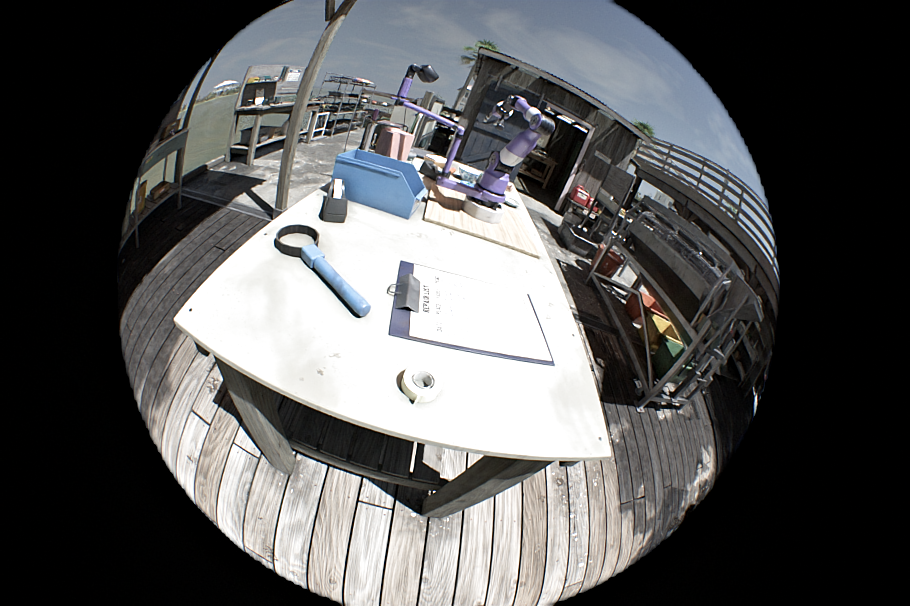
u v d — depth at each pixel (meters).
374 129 3.055
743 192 2.414
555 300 0.761
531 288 0.766
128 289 0.785
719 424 1.805
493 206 0.998
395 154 0.966
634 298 2.997
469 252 0.808
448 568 0.670
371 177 0.788
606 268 3.410
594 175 5.245
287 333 0.399
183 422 0.664
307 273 0.522
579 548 0.775
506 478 0.539
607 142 4.777
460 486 0.676
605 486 1.150
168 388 0.719
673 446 1.470
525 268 0.851
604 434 0.430
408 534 0.789
